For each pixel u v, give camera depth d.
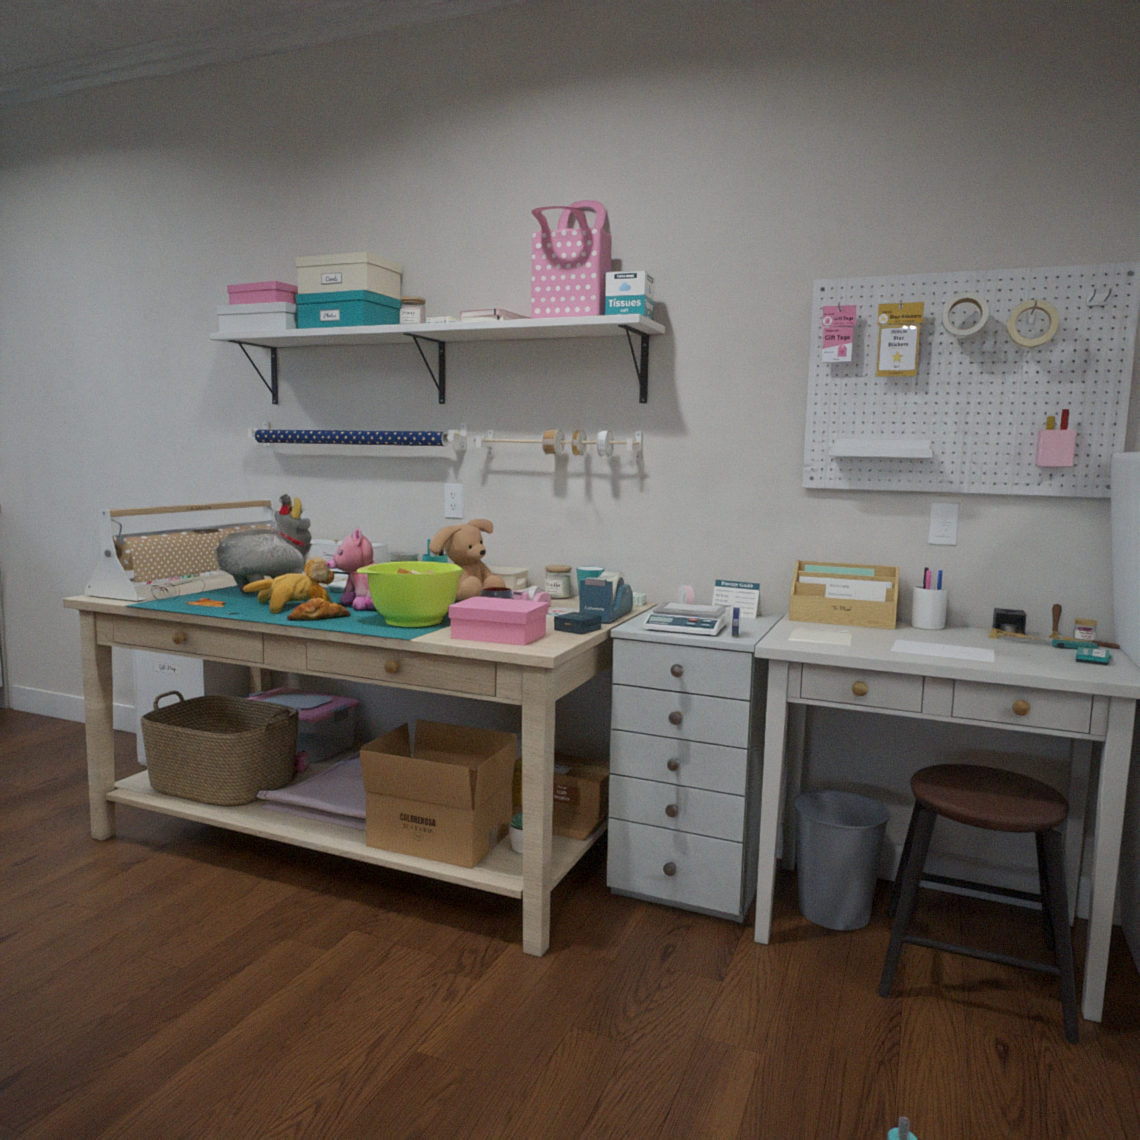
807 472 2.419
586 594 2.312
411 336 2.691
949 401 2.259
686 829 2.217
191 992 1.906
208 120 3.104
